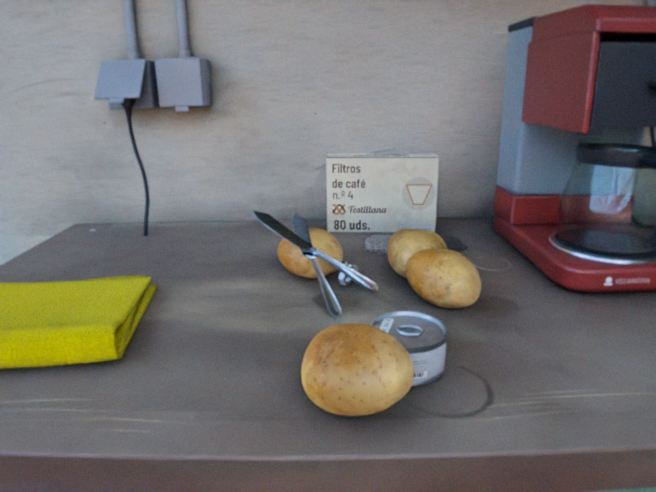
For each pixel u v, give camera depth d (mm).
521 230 684
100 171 887
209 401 374
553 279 572
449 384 391
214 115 855
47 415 357
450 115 853
